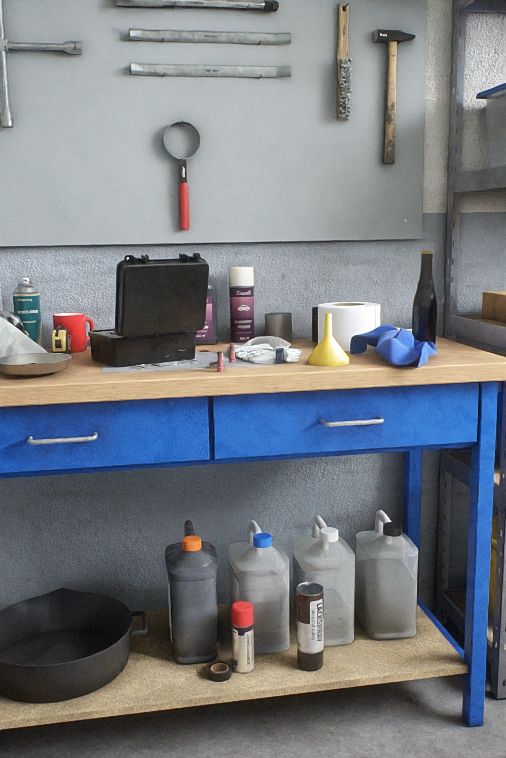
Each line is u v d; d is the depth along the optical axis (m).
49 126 1.909
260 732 1.878
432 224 2.153
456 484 2.310
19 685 1.725
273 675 1.832
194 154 1.960
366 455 2.240
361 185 2.074
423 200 2.135
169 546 2.003
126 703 1.732
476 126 2.123
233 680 1.814
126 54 1.911
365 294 2.155
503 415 1.883
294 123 2.013
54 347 1.822
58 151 1.923
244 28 1.950
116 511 2.137
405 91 2.050
